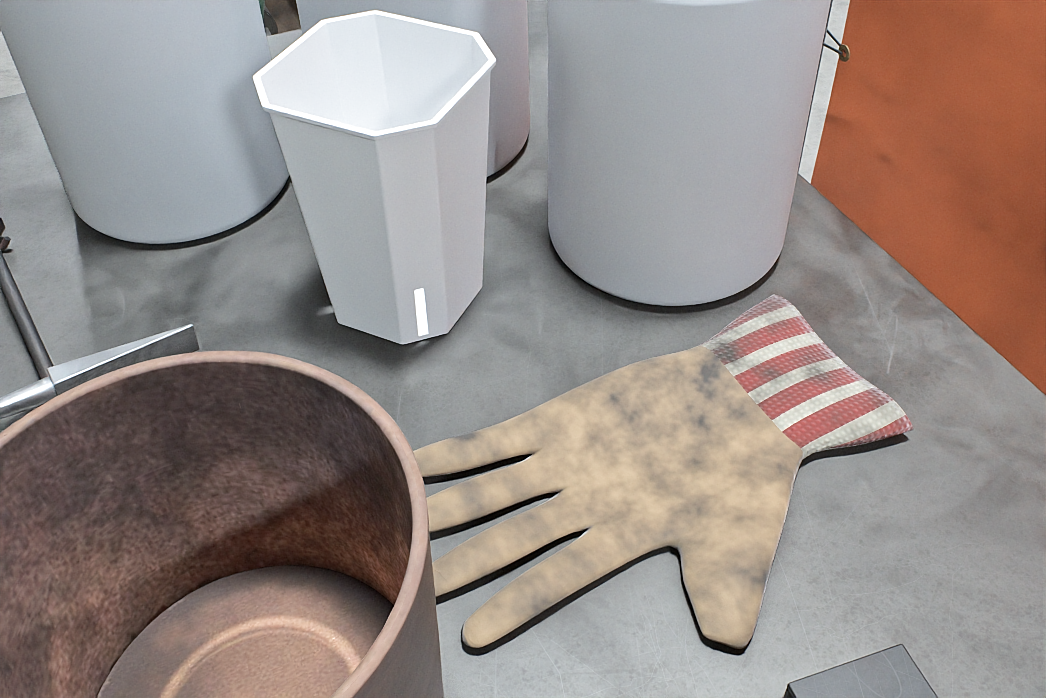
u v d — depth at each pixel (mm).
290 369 373
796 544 477
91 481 391
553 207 598
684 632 447
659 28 468
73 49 540
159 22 540
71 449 378
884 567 468
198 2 548
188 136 588
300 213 658
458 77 542
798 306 589
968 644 441
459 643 445
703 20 462
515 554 466
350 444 383
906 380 548
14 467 362
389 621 302
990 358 558
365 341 576
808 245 626
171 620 446
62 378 531
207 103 583
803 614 452
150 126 575
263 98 485
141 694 424
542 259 622
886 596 457
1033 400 536
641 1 462
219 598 452
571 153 549
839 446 508
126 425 387
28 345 558
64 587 397
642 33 473
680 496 489
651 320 583
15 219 659
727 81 484
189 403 391
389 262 525
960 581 462
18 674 373
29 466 367
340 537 437
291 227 648
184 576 447
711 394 527
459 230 542
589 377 553
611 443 513
